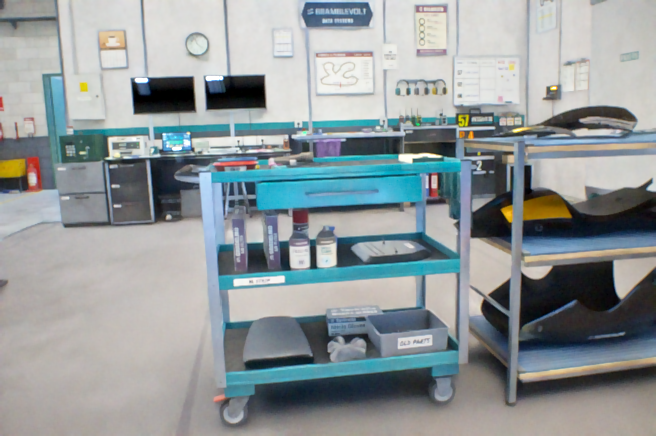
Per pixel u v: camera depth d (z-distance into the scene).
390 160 2.073
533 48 6.452
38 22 9.167
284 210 6.330
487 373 2.089
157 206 5.911
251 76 6.046
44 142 9.515
